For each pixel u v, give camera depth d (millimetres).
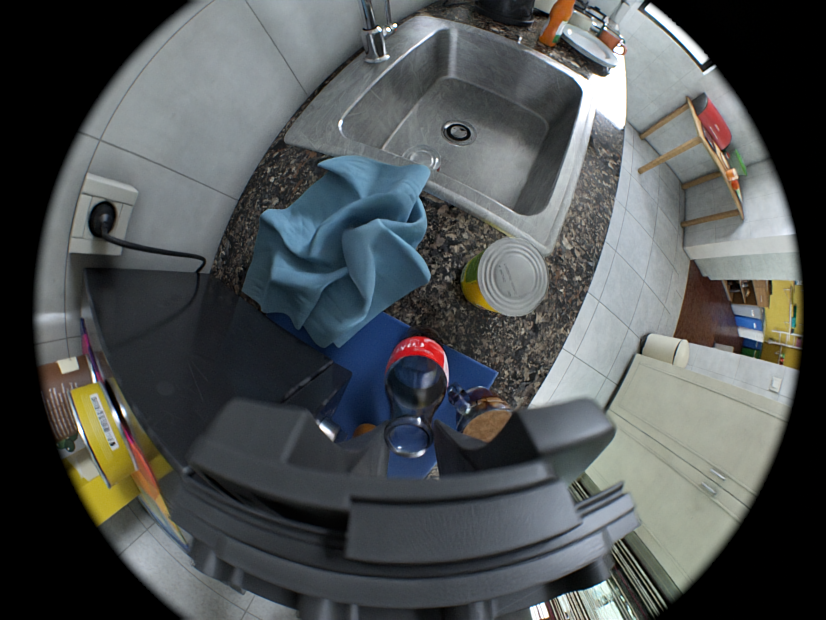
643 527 395
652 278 1147
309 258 272
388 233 238
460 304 306
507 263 201
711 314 1124
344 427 324
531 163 442
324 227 251
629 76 587
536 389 312
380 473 90
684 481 353
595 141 272
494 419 245
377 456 86
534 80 323
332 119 284
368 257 244
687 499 273
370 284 257
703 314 1133
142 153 85
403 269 294
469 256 300
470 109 434
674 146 796
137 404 58
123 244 79
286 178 297
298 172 296
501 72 346
